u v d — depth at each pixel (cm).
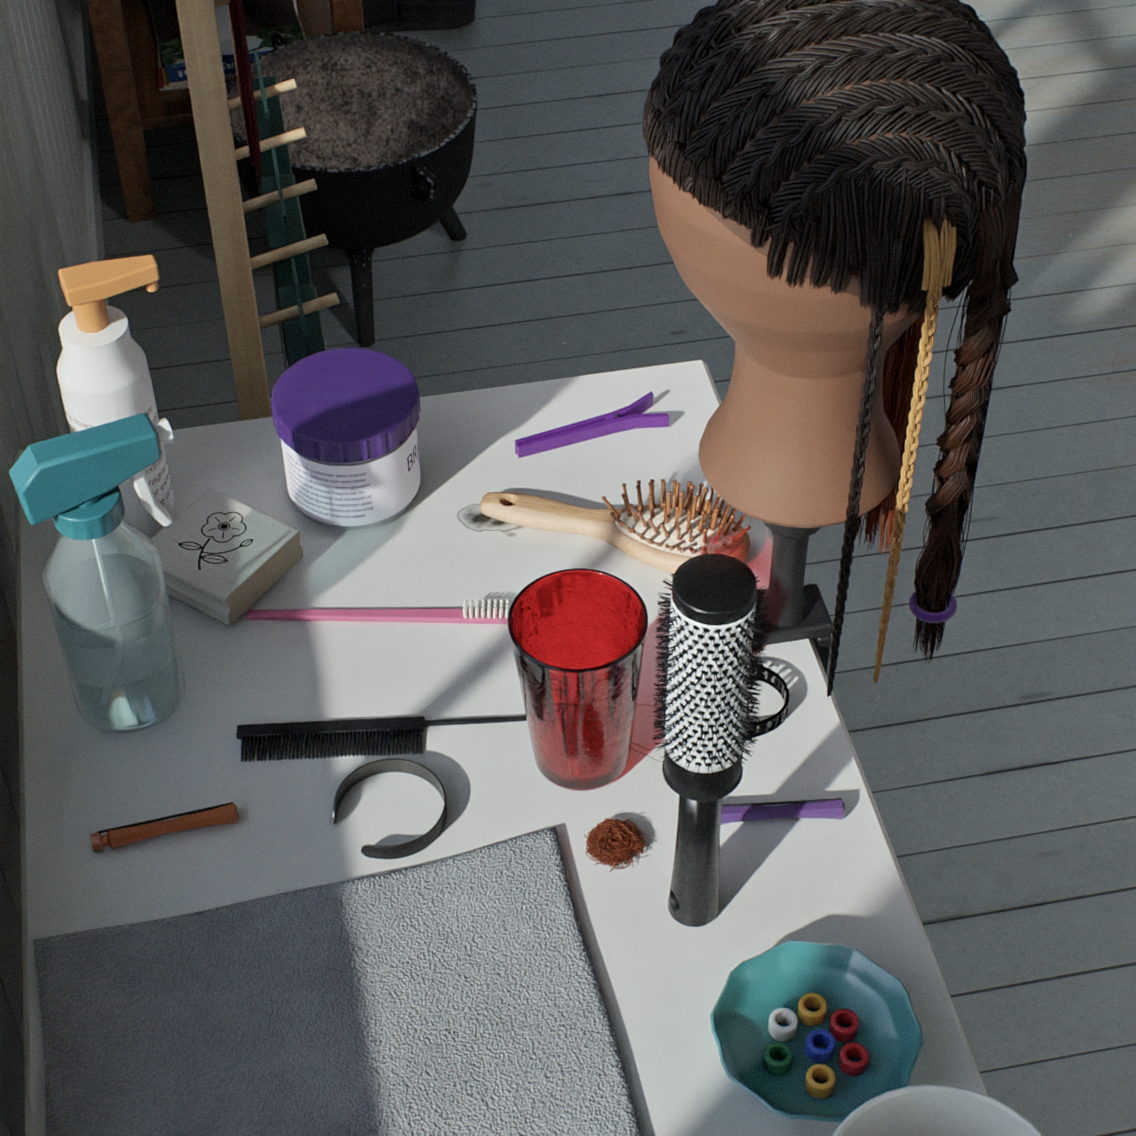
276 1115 107.9
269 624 133.1
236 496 141.5
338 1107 108.2
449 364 266.8
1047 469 252.4
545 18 326.6
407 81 274.6
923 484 250.6
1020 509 247.4
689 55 102.7
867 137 99.3
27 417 171.1
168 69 288.7
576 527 137.9
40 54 237.3
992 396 262.0
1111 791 217.3
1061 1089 192.5
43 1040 110.9
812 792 123.3
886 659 230.5
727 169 101.2
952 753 221.0
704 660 99.5
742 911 117.3
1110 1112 190.8
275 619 133.2
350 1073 109.6
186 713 127.8
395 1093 108.8
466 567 136.7
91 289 124.9
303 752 125.6
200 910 117.5
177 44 293.3
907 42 99.7
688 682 101.2
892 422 130.0
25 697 128.8
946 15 101.6
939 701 226.1
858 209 100.3
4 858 124.9
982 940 204.2
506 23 325.6
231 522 135.3
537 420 147.0
